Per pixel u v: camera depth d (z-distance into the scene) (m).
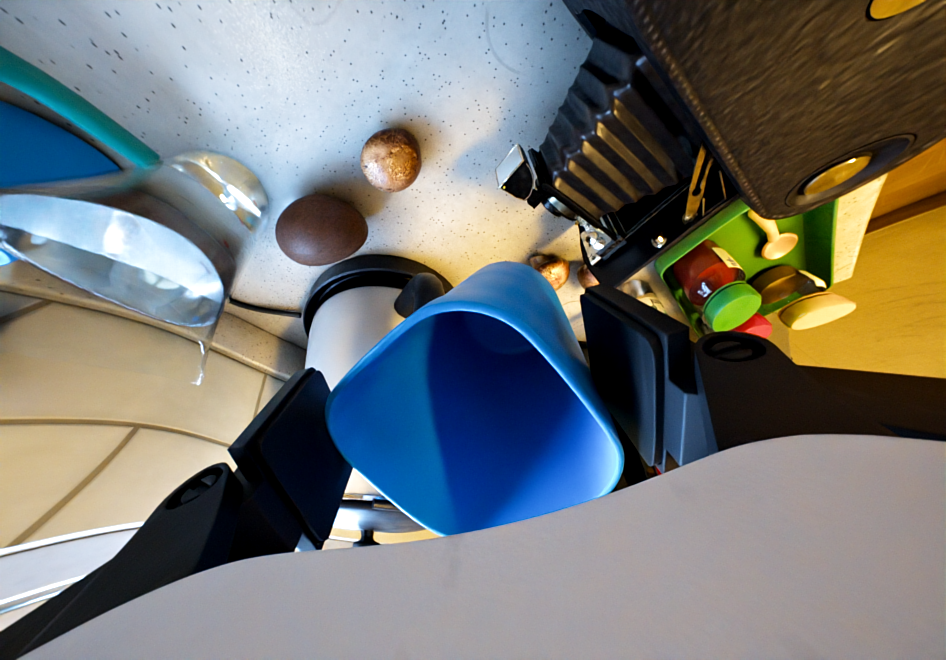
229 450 0.053
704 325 0.406
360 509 0.195
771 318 0.497
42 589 0.209
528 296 0.086
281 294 0.337
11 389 0.220
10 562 0.209
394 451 0.098
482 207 0.283
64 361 0.237
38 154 0.184
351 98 0.199
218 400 0.300
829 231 0.289
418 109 0.212
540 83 0.200
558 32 0.175
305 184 0.247
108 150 0.210
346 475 0.085
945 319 1.106
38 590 0.209
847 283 1.253
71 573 0.214
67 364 0.237
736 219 0.289
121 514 0.216
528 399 0.134
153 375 0.264
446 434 0.119
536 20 0.170
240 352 0.337
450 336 0.153
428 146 0.237
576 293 0.369
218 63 0.176
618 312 0.065
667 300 0.387
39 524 0.201
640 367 0.057
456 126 0.225
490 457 0.116
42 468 0.210
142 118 0.196
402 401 0.112
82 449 0.220
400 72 0.189
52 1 0.168
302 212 0.222
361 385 0.092
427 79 0.195
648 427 0.058
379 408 0.102
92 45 0.176
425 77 0.194
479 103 0.212
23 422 0.215
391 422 0.104
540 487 0.090
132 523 0.217
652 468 0.330
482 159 0.248
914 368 1.089
